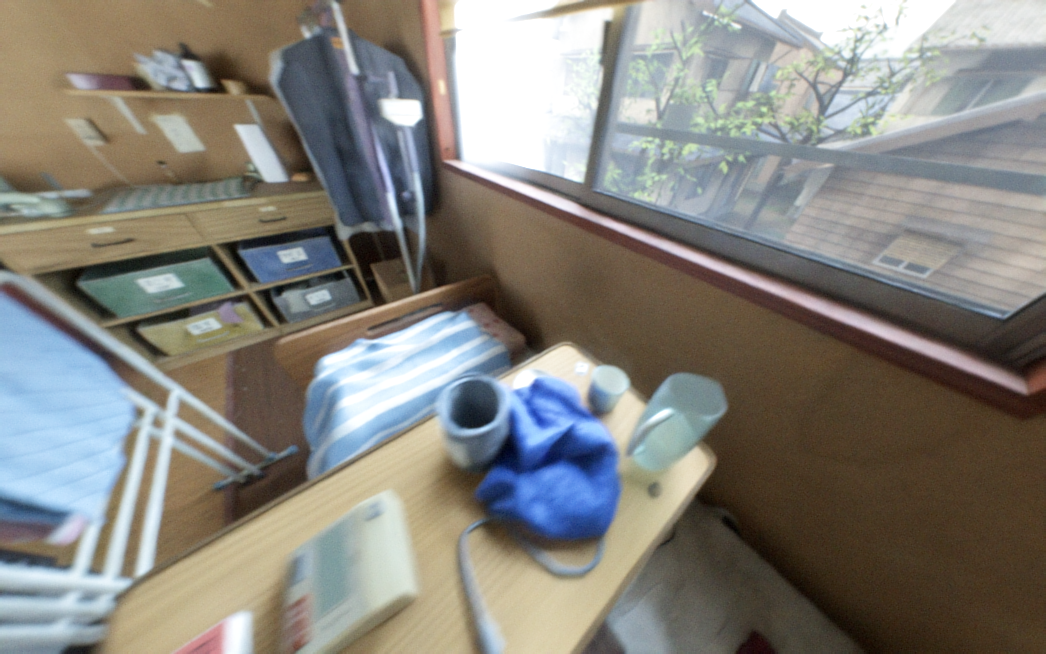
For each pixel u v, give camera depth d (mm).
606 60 644
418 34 1085
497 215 1153
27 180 1213
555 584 356
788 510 668
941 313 419
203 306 1584
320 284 1794
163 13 1193
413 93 1158
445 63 1109
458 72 1133
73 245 1090
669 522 410
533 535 394
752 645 546
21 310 520
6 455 408
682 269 622
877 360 450
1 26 1022
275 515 399
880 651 630
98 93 1113
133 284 1251
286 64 995
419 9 991
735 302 579
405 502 418
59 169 1244
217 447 947
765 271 569
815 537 643
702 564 669
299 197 1415
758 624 594
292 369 948
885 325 446
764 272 567
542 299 1138
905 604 554
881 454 492
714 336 642
